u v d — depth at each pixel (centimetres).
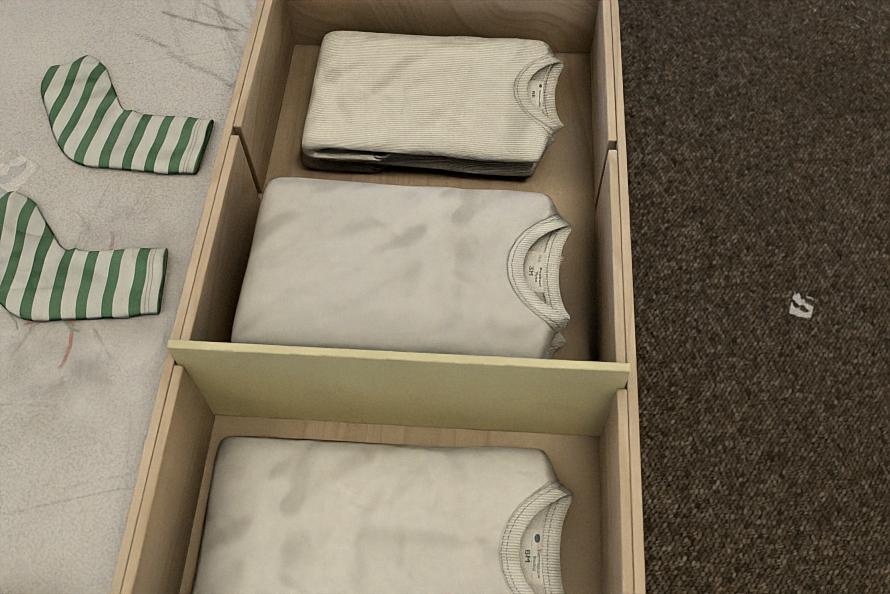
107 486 56.8
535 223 58.0
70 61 76.4
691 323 145.8
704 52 177.1
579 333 60.9
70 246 66.4
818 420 136.7
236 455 54.9
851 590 123.5
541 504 52.8
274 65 69.0
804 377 140.4
